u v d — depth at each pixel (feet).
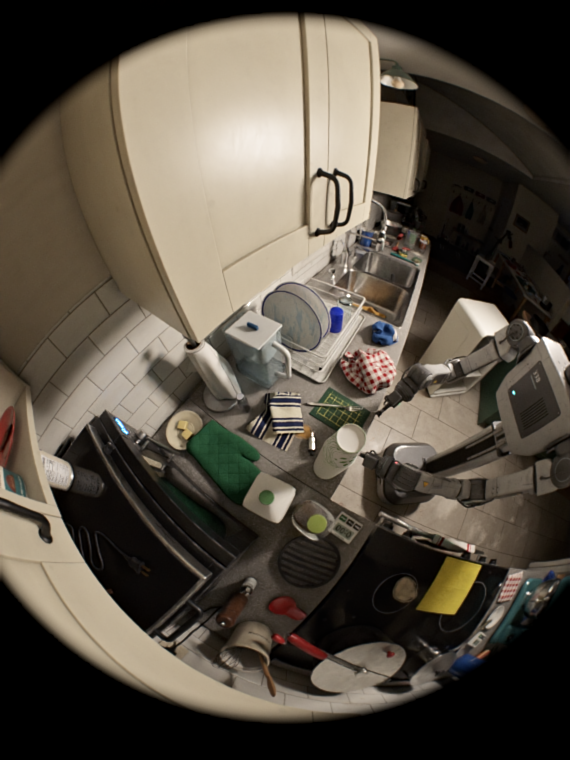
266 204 0.806
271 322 2.111
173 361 2.117
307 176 0.878
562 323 4.319
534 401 1.025
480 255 8.442
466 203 10.718
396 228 5.458
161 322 1.767
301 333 2.568
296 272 3.415
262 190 0.735
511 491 0.980
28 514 0.181
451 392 5.525
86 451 1.026
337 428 2.263
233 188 0.621
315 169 0.866
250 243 0.873
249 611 1.119
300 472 2.011
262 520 1.732
